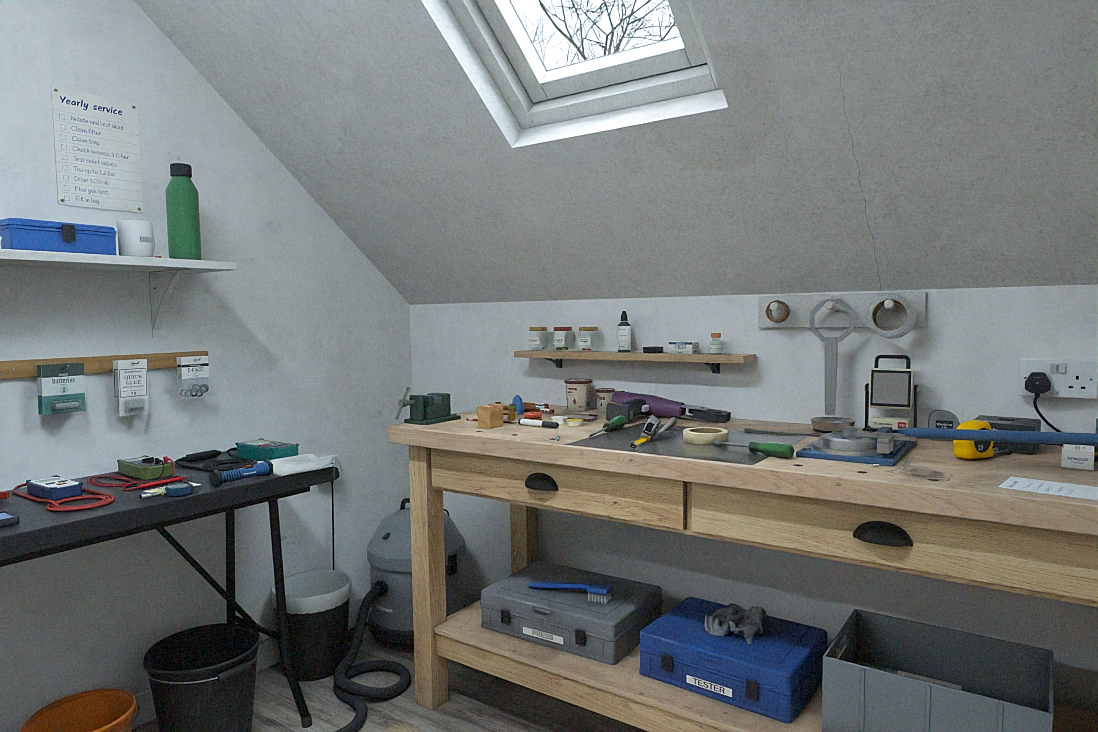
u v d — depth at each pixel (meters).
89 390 1.906
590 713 2.063
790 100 1.489
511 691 2.191
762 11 1.356
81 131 1.869
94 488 1.756
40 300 1.808
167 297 2.000
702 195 1.796
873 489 1.305
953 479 1.298
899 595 1.866
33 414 1.802
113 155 1.934
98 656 1.944
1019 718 1.320
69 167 1.849
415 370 2.848
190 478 1.853
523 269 2.351
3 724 1.770
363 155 2.162
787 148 1.589
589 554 2.422
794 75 1.440
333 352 2.549
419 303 2.804
